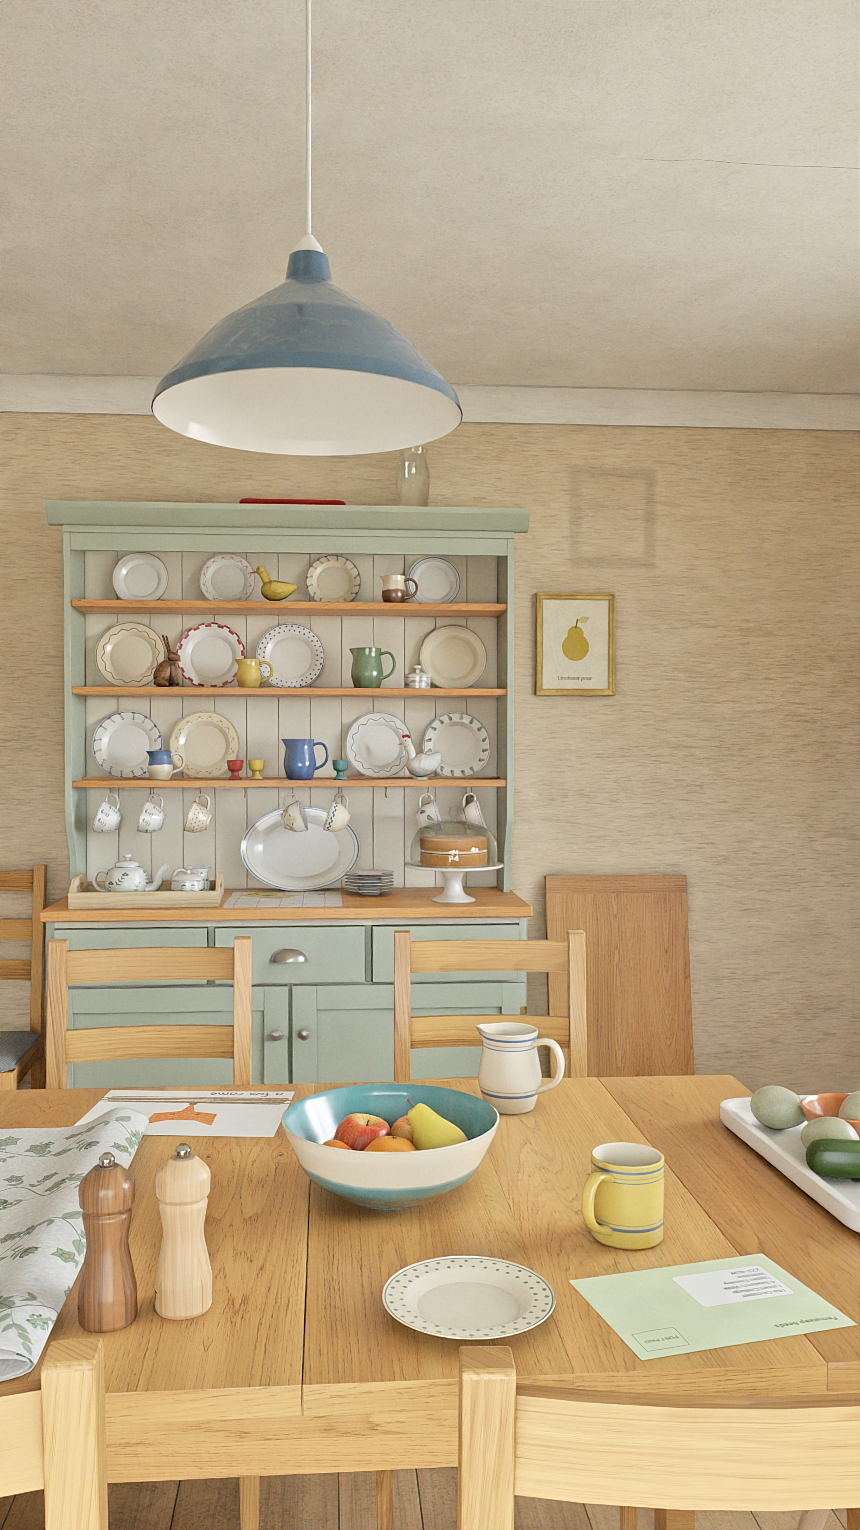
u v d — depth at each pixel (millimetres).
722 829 3717
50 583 3535
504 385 3537
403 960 2252
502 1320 1111
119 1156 1482
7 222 2437
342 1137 1449
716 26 1770
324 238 2513
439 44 1816
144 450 3547
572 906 3638
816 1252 1272
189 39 1803
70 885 3395
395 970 2250
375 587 3580
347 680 3580
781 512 3705
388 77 1906
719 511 3690
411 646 3593
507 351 3236
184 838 3554
